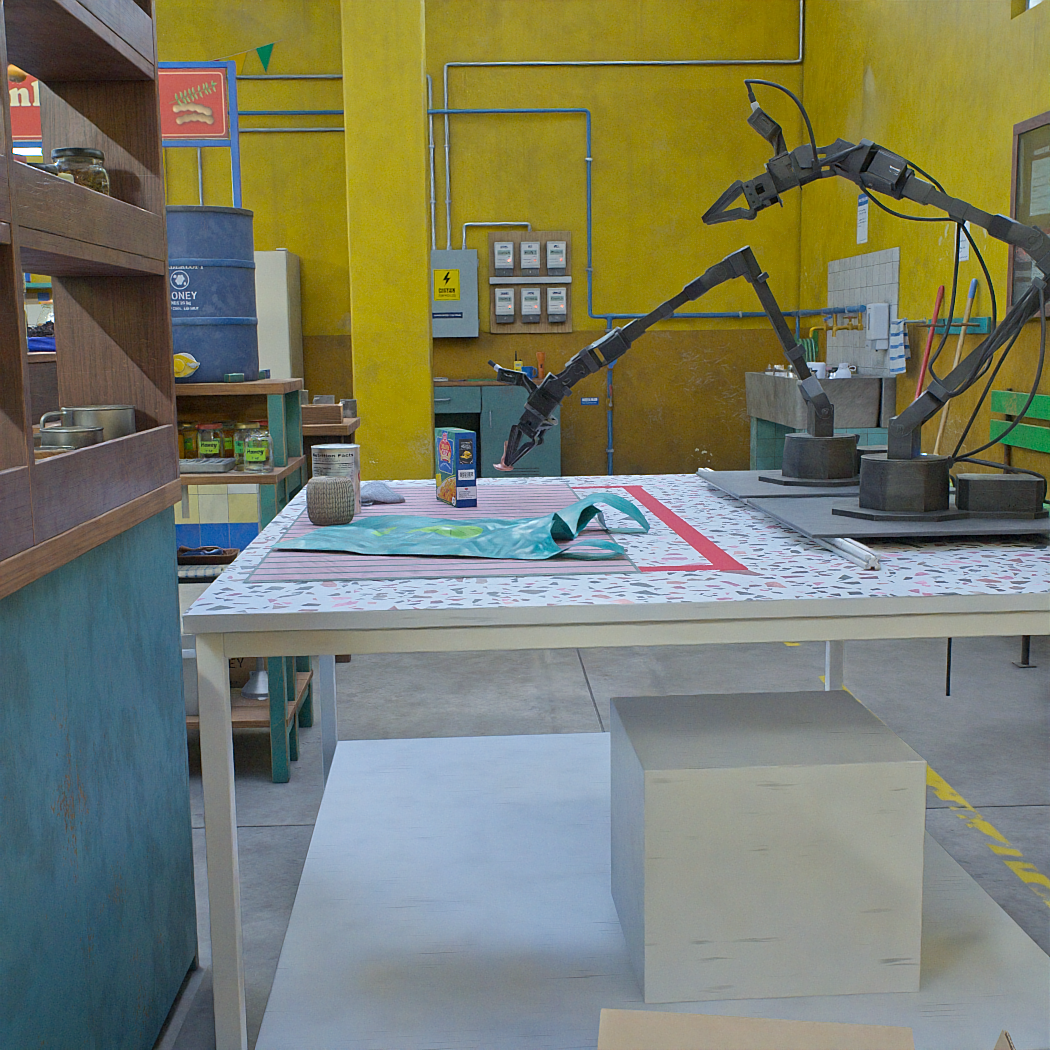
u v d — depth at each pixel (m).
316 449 2.124
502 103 8.362
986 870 2.584
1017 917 2.376
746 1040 1.358
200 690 1.407
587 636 1.424
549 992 1.675
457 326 8.416
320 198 8.407
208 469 3.081
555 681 4.048
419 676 4.131
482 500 2.314
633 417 8.688
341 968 1.747
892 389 6.651
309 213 8.418
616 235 8.510
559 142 8.410
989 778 3.115
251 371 3.282
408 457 6.672
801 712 1.833
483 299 8.539
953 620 1.447
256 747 3.433
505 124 8.382
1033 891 2.485
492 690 3.955
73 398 2.081
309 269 8.470
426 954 1.783
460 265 8.360
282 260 7.859
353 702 3.846
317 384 8.580
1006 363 5.259
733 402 8.698
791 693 1.931
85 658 1.635
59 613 1.538
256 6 8.221
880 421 6.700
